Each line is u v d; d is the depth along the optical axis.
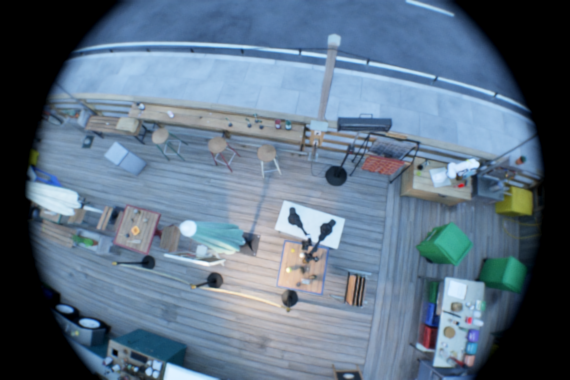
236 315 3.927
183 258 3.098
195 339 3.844
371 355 3.670
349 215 4.281
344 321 3.834
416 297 3.870
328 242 3.470
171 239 3.500
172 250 3.790
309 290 3.296
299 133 3.629
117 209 4.487
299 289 3.306
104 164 4.770
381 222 4.224
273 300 3.968
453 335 2.891
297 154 4.625
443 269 3.962
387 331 3.756
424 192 3.892
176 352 3.349
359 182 4.430
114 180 4.661
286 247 3.459
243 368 3.700
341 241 4.172
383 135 3.453
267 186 4.484
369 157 3.648
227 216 4.369
